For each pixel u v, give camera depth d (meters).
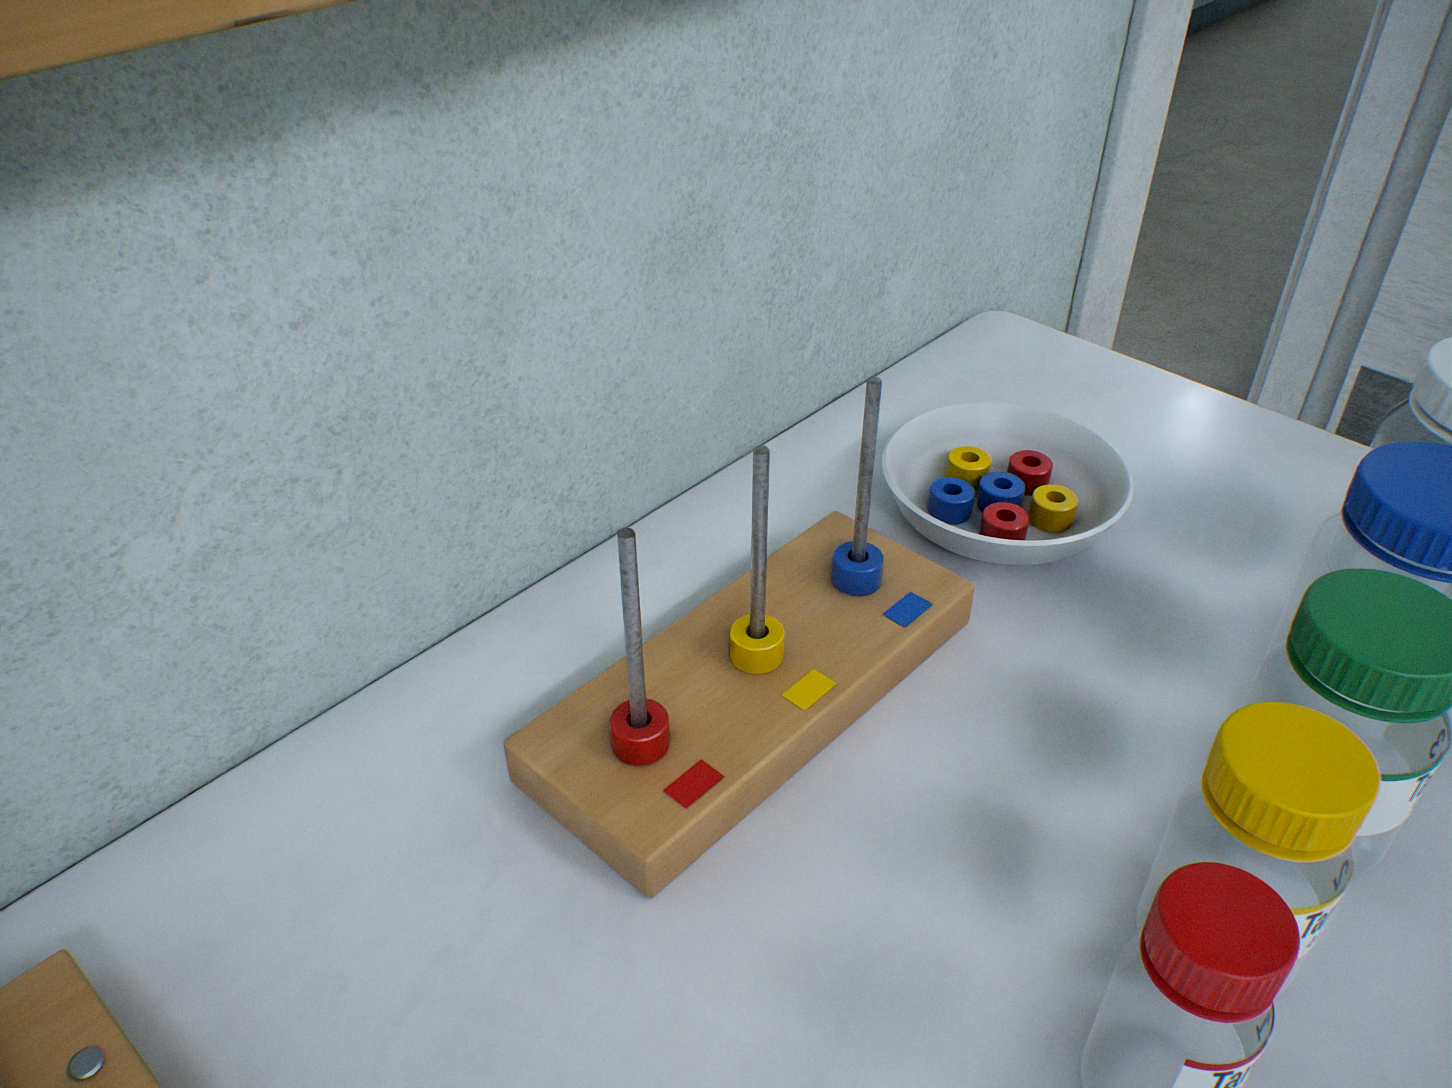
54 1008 0.357
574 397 0.518
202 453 0.396
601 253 0.492
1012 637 0.517
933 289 0.710
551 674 0.499
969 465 0.584
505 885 0.417
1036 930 0.403
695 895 0.414
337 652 0.481
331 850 0.429
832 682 0.462
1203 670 0.501
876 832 0.435
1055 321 0.862
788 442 0.637
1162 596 0.538
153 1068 0.365
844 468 0.618
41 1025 0.353
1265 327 2.292
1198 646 0.512
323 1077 0.363
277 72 0.358
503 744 0.440
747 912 0.409
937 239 0.687
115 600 0.396
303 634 0.463
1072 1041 0.372
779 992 0.385
